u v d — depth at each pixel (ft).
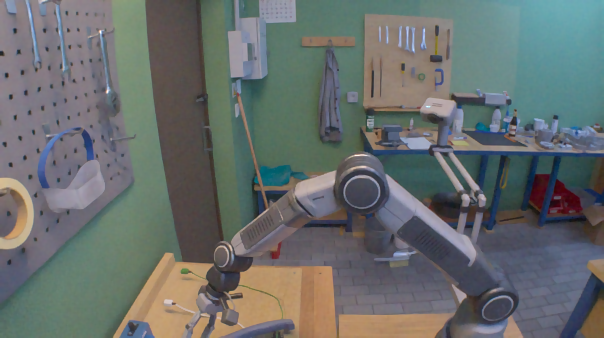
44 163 1.622
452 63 8.737
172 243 3.990
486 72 8.742
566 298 6.139
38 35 1.640
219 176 7.564
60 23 1.672
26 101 1.606
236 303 3.061
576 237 8.350
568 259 7.439
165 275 3.352
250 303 3.062
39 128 1.738
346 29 8.603
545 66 8.473
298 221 1.783
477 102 9.096
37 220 1.716
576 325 3.513
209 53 6.547
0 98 1.406
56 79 1.866
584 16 7.764
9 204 1.488
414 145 7.744
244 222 8.379
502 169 8.419
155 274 3.225
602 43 7.998
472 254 1.678
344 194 1.629
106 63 2.242
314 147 9.909
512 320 2.884
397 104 9.234
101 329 2.354
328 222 9.600
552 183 8.475
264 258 8.567
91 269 2.330
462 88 8.980
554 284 6.661
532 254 7.899
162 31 4.689
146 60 3.262
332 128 9.405
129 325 2.363
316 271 3.568
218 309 2.045
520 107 9.031
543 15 7.904
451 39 8.433
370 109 8.699
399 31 8.372
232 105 7.147
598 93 8.584
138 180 3.184
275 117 9.630
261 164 10.196
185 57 5.708
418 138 8.308
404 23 8.380
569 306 5.895
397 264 8.024
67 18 1.890
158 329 2.698
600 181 9.214
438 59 8.469
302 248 8.964
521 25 8.104
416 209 1.647
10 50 1.441
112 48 2.524
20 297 1.551
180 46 5.444
